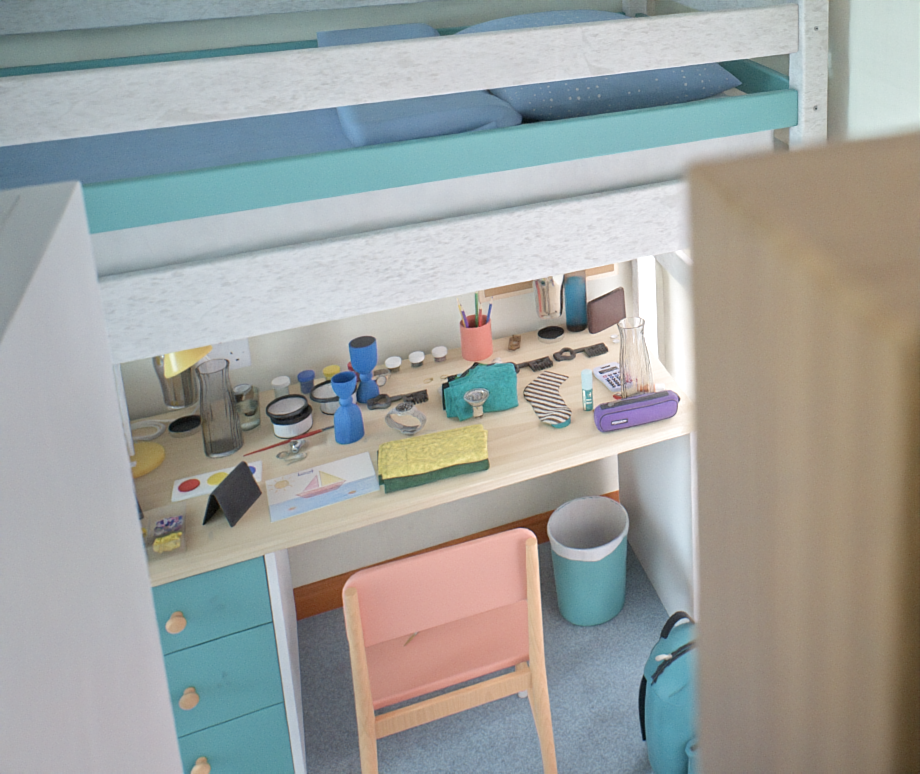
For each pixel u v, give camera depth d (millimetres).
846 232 78
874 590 68
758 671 91
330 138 1628
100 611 332
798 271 74
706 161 95
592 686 2408
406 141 1529
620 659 2486
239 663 1962
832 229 78
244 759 2008
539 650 1975
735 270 86
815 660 79
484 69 1547
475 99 1660
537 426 2275
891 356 63
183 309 1429
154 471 2130
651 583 2737
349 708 2355
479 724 2308
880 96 1753
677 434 2269
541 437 2233
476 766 2204
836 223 80
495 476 2098
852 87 1835
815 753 81
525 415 2319
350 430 2212
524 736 2276
